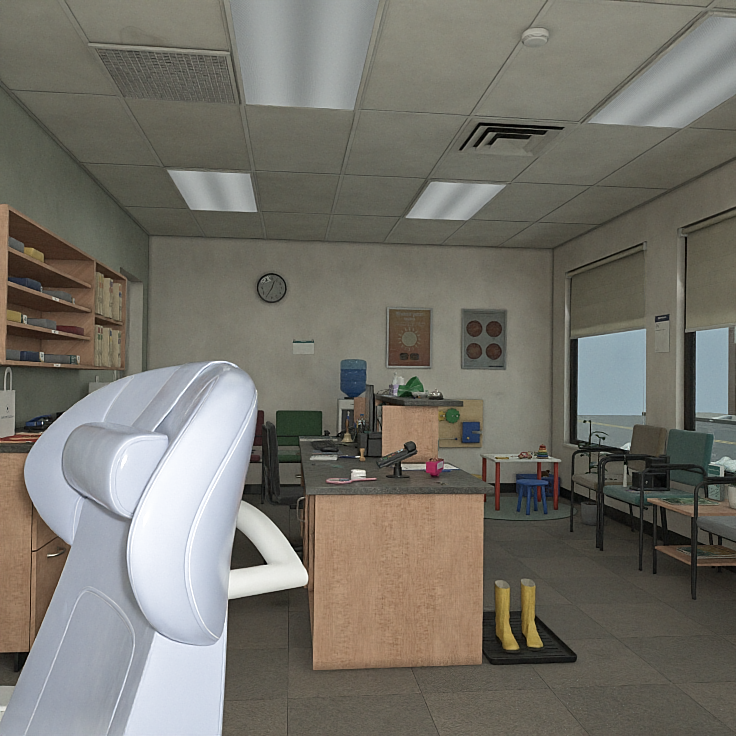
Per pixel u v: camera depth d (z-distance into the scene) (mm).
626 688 2774
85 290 4141
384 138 4260
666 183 5148
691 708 2610
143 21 2893
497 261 7656
